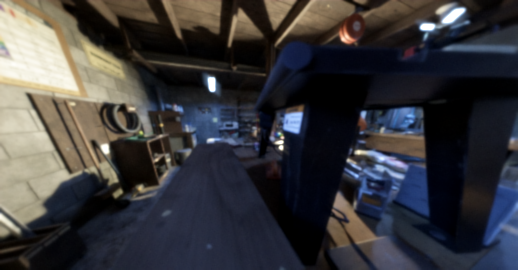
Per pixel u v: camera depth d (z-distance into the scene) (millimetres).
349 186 402
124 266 95
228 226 129
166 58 1654
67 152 1020
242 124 4606
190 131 2756
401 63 92
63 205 974
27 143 824
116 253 866
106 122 1419
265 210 152
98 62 1419
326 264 187
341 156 160
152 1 1167
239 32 1592
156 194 1542
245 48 1950
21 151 795
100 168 1310
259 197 177
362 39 1730
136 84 2110
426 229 243
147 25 1466
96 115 1307
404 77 101
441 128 233
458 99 212
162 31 1567
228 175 246
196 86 3802
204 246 109
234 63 1790
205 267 94
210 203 165
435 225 249
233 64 1808
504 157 177
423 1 1174
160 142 1981
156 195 1522
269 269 92
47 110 925
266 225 131
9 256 632
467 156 172
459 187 217
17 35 824
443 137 231
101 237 983
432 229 243
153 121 2083
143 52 1511
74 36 1193
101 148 1274
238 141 1290
